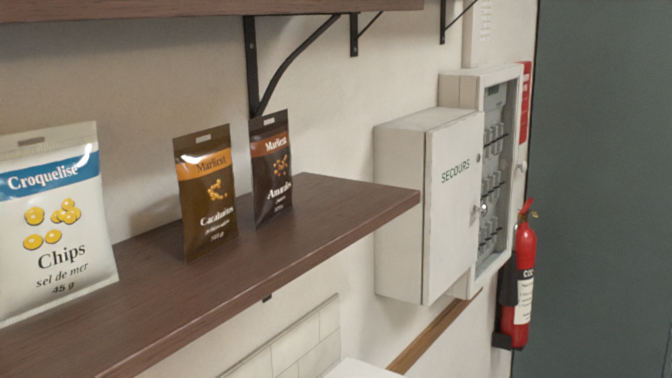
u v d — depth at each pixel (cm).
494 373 237.0
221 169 70.3
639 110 201.5
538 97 219.8
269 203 78.7
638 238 212.6
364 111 122.4
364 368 112.4
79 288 60.2
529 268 211.9
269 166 77.2
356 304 131.7
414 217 126.2
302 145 106.1
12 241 52.6
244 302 61.5
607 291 224.0
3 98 61.1
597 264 223.5
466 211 141.5
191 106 82.9
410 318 158.0
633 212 211.3
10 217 52.1
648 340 219.9
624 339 225.0
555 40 211.1
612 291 222.9
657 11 190.7
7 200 51.8
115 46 71.3
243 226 80.1
